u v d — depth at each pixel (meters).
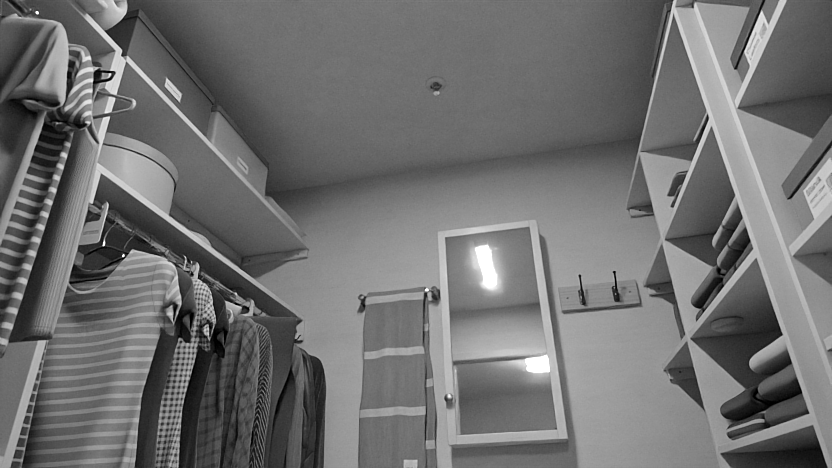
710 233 1.733
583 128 2.374
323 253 2.549
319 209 2.664
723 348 1.585
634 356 2.045
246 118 2.249
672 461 1.870
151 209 1.496
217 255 1.789
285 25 1.825
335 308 2.411
